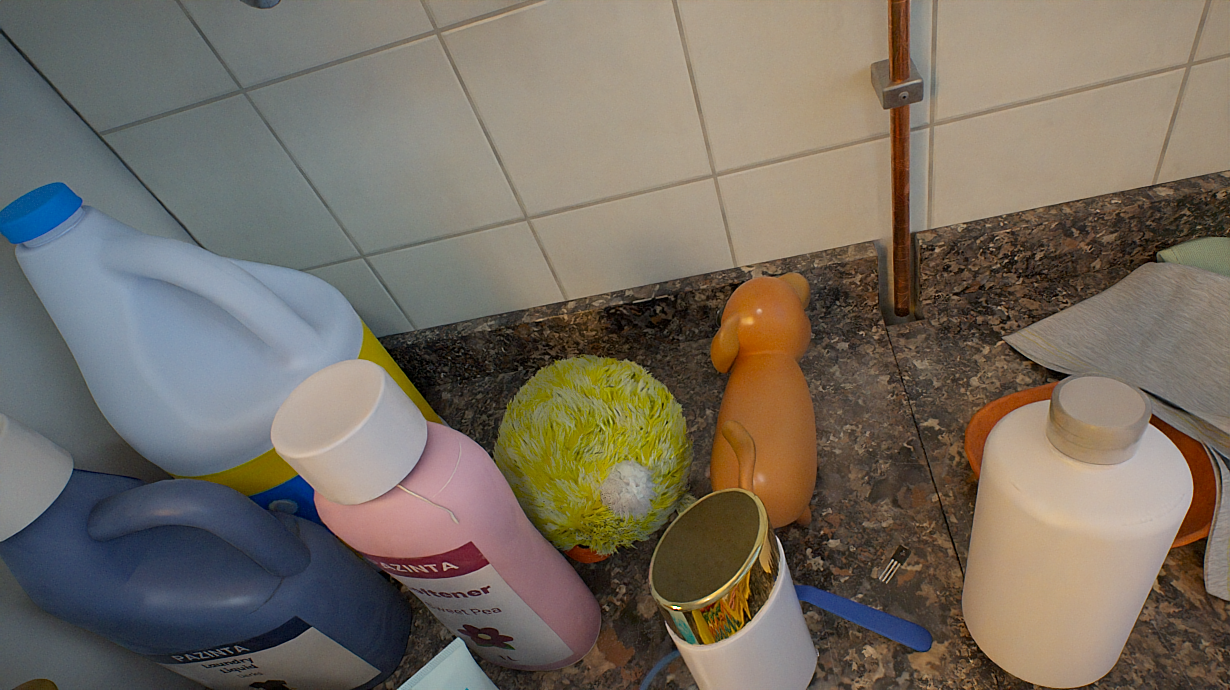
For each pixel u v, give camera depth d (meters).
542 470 0.413
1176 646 0.358
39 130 0.469
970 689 0.371
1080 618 0.302
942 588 0.410
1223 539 0.367
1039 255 0.524
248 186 0.533
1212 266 0.498
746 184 0.511
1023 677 0.350
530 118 0.481
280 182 0.529
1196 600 0.370
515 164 0.508
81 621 0.375
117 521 0.358
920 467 0.466
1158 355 0.467
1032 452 0.289
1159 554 0.276
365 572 0.459
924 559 0.424
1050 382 0.481
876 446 0.486
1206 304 0.473
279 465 0.434
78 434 0.459
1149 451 0.277
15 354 0.431
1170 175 0.490
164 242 0.395
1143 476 0.270
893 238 0.507
